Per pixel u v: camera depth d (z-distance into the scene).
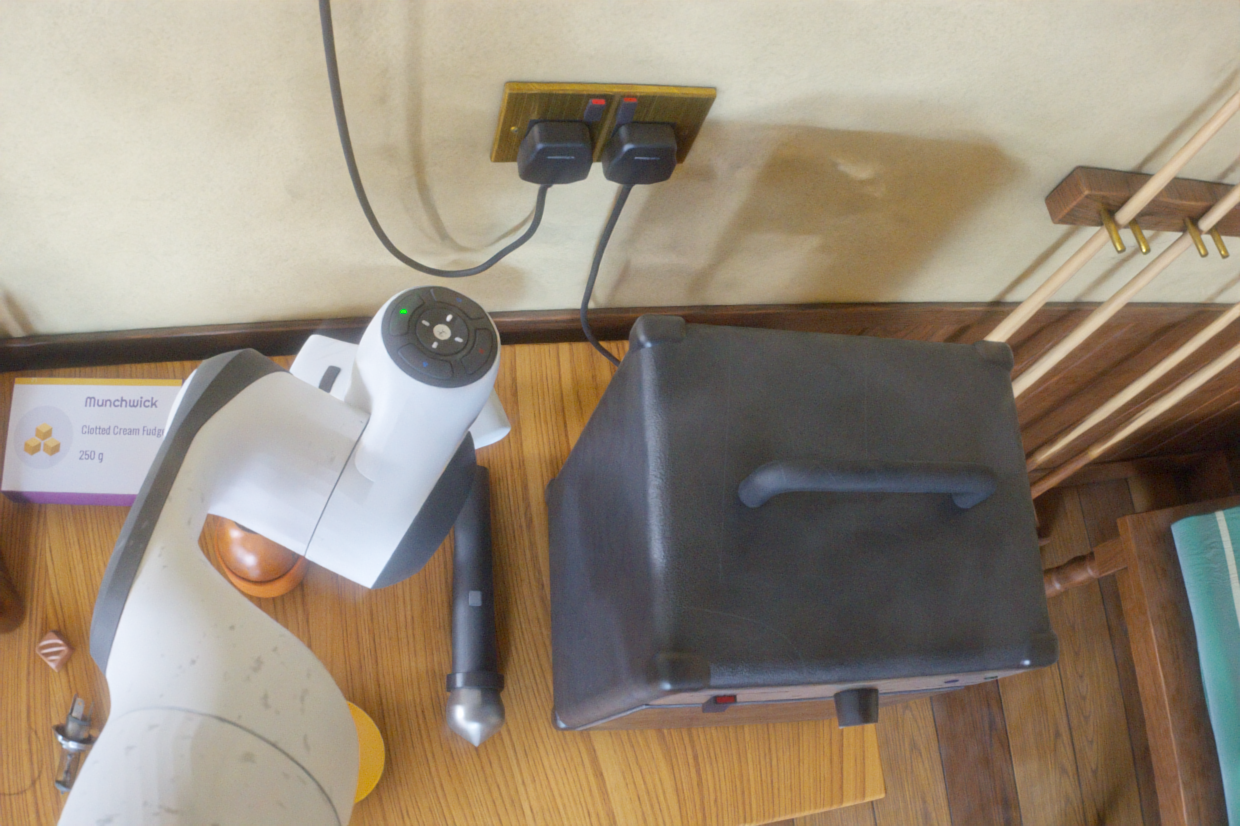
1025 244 0.980
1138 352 1.368
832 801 0.876
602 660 0.657
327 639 0.829
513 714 0.843
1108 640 2.034
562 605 0.809
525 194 0.777
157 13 0.514
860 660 0.553
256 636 0.397
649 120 0.693
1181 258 1.063
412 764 0.806
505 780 0.820
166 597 0.401
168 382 0.838
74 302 0.800
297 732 0.363
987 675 0.591
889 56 0.667
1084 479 2.123
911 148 0.786
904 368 0.632
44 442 0.789
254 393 0.556
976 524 0.603
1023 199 0.889
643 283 0.952
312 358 0.698
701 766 0.862
